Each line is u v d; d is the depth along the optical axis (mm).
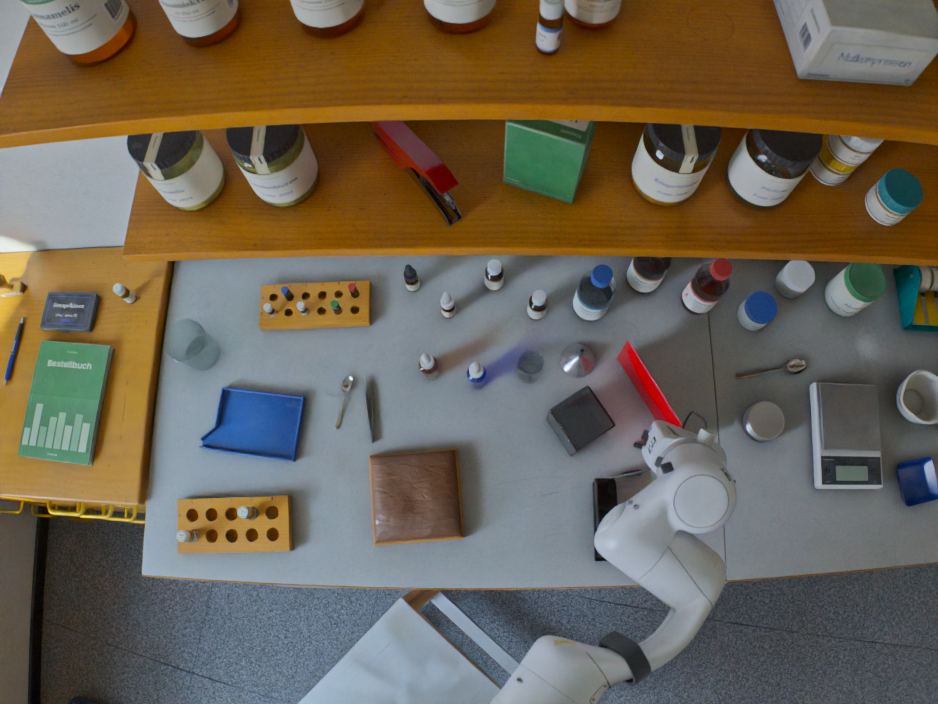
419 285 1204
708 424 1153
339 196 819
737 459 1136
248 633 1876
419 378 1169
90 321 1154
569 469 1130
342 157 835
